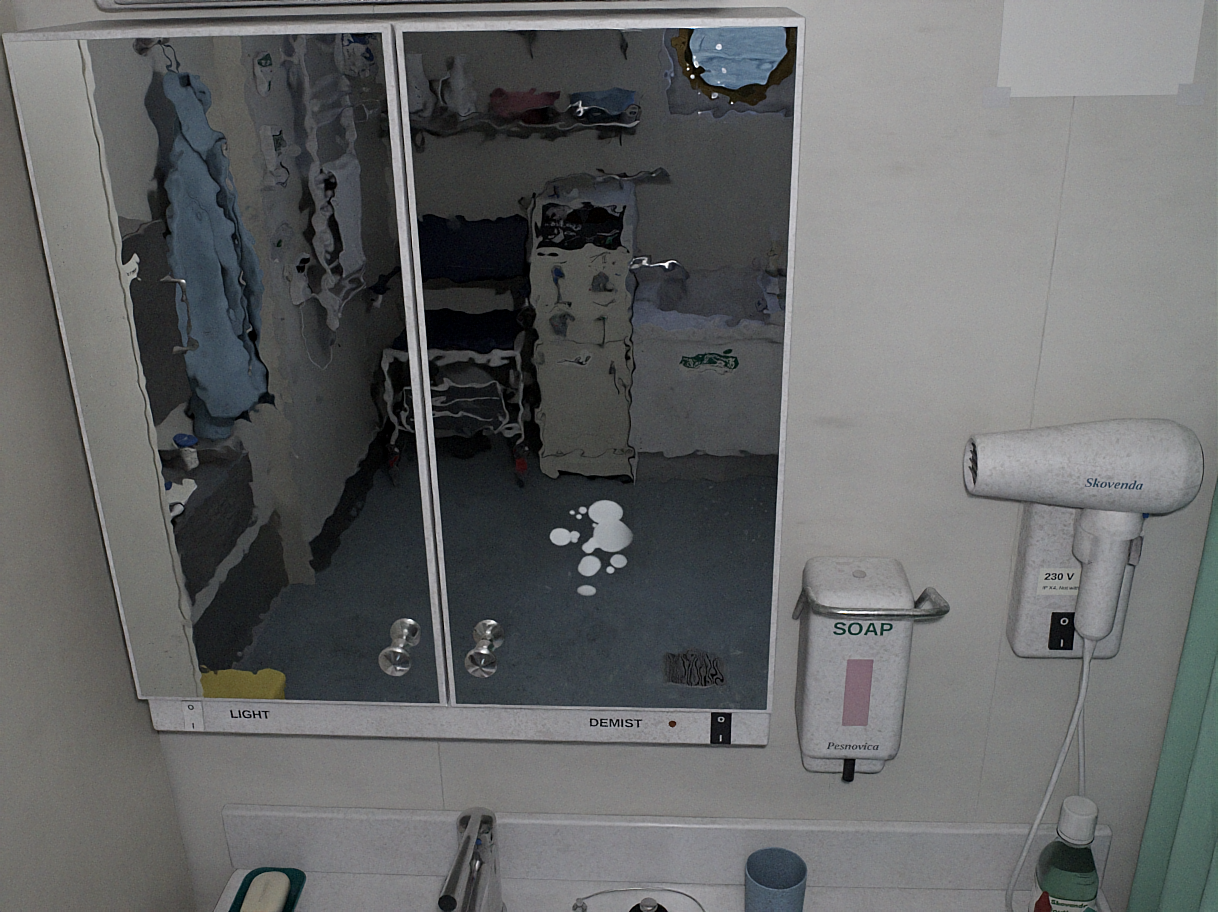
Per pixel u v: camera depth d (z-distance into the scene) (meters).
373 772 1.374
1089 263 1.087
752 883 1.274
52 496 1.118
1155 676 1.263
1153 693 1.271
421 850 1.394
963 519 1.200
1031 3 0.998
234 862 1.419
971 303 1.109
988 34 1.012
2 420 1.032
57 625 1.128
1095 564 1.088
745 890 1.301
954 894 1.369
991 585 1.229
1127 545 1.077
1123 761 1.309
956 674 1.275
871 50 1.023
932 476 1.183
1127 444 1.024
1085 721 1.291
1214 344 1.111
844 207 1.080
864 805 1.353
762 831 1.353
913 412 1.156
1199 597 1.159
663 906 1.361
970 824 1.347
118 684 1.255
